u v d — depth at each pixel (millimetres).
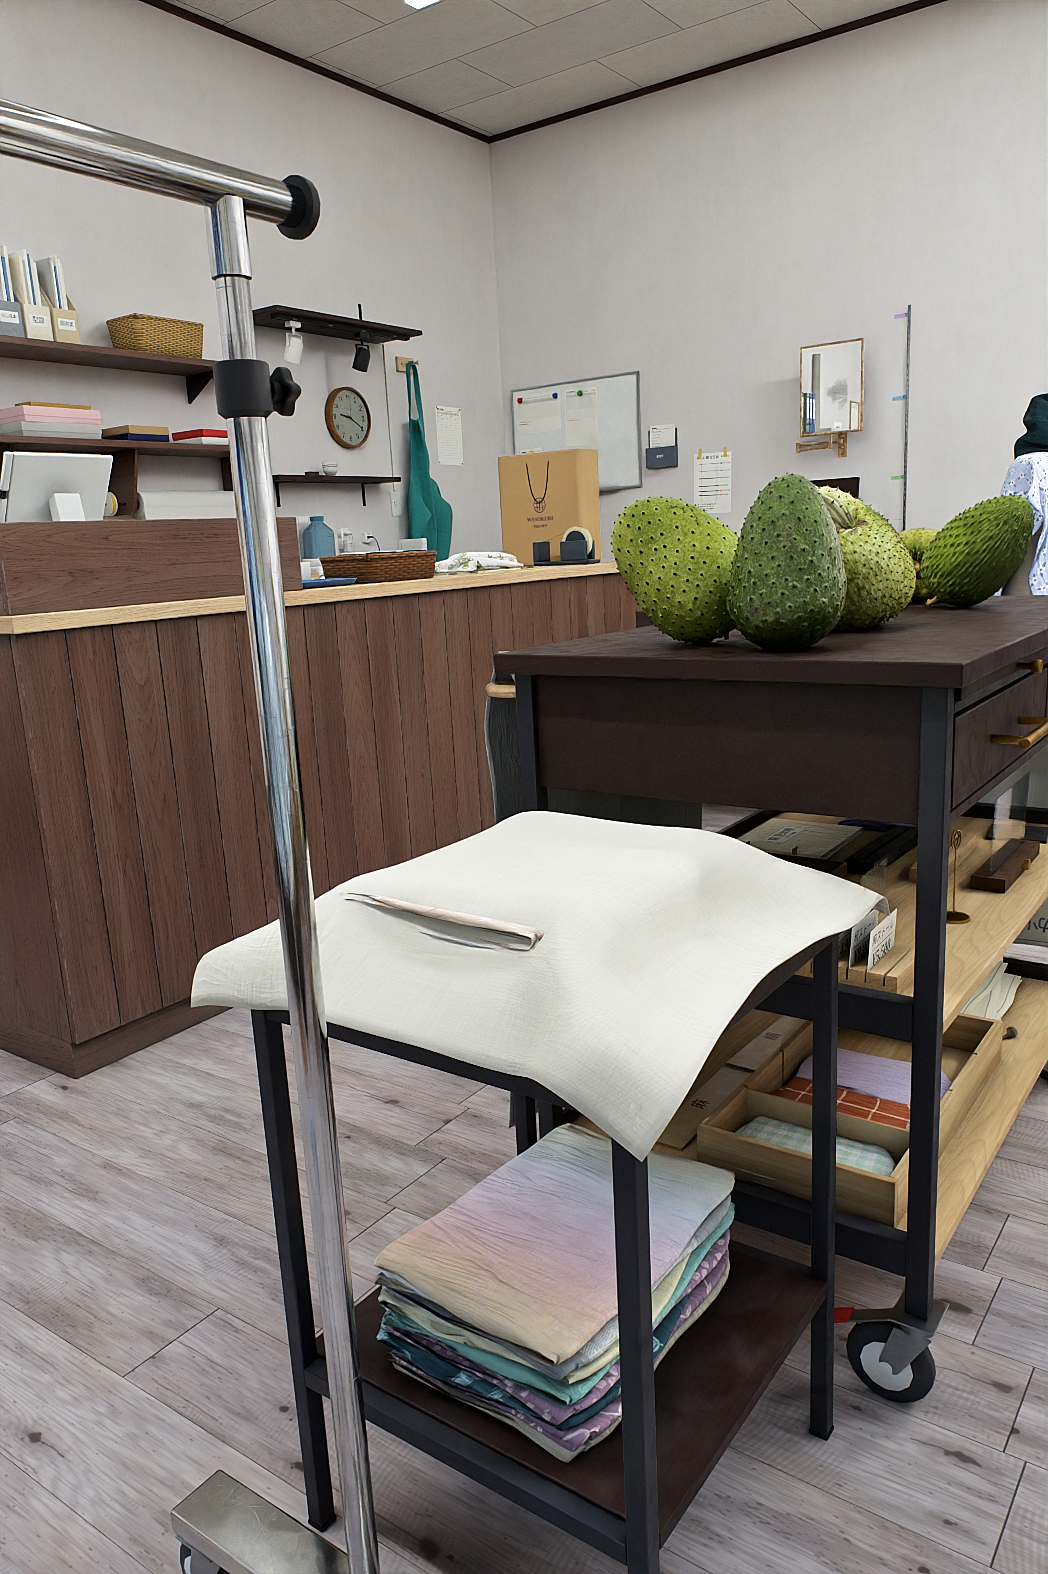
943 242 4850
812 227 5153
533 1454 981
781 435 5444
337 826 2675
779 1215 1308
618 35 4879
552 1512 934
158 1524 1168
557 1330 974
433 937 925
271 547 725
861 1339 1278
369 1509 896
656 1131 746
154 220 4431
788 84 5082
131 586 2149
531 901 908
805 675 1131
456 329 5956
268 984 963
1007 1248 1536
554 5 4574
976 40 4619
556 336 6045
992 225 4728
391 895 977
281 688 744
